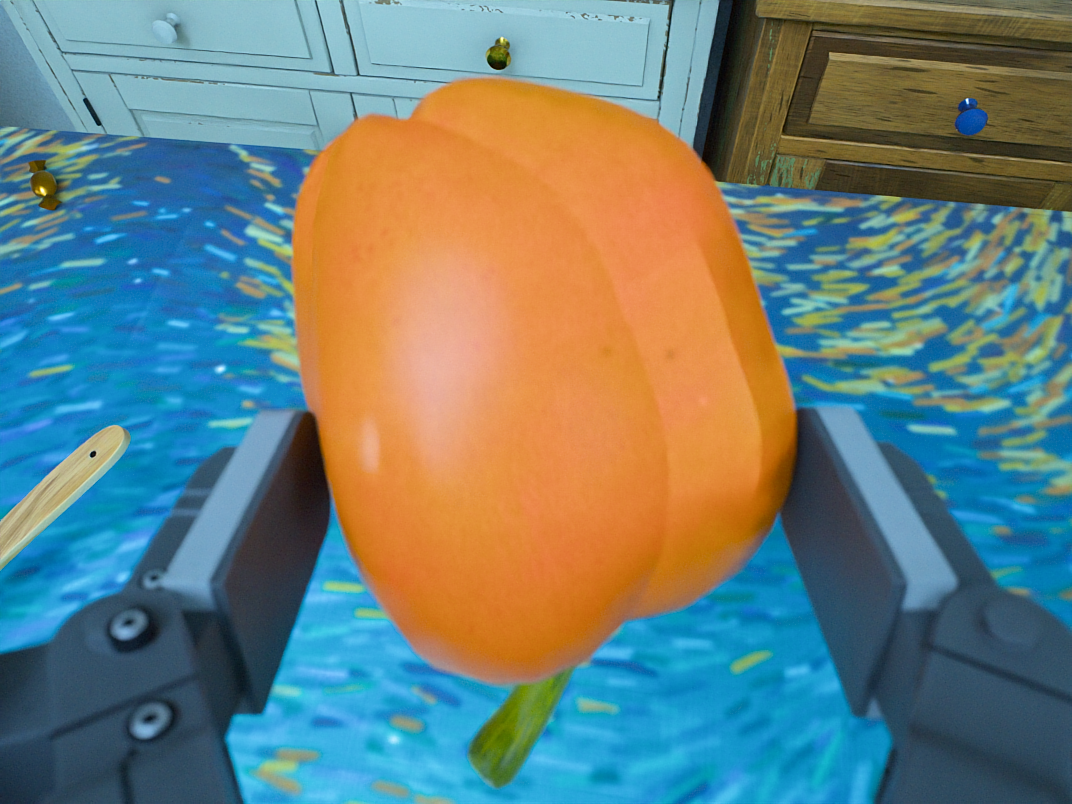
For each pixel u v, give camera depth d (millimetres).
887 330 519
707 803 369
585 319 92
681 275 96
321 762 383
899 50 817
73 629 77
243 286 551
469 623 95
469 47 971
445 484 91
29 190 610
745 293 101
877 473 97
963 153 909
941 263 549
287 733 390
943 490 455
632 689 398
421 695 399
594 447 93
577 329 92
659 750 383
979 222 570
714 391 98
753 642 410
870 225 571
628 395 95
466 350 89
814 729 386
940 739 65
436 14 942
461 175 93
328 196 103
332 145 116
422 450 91
